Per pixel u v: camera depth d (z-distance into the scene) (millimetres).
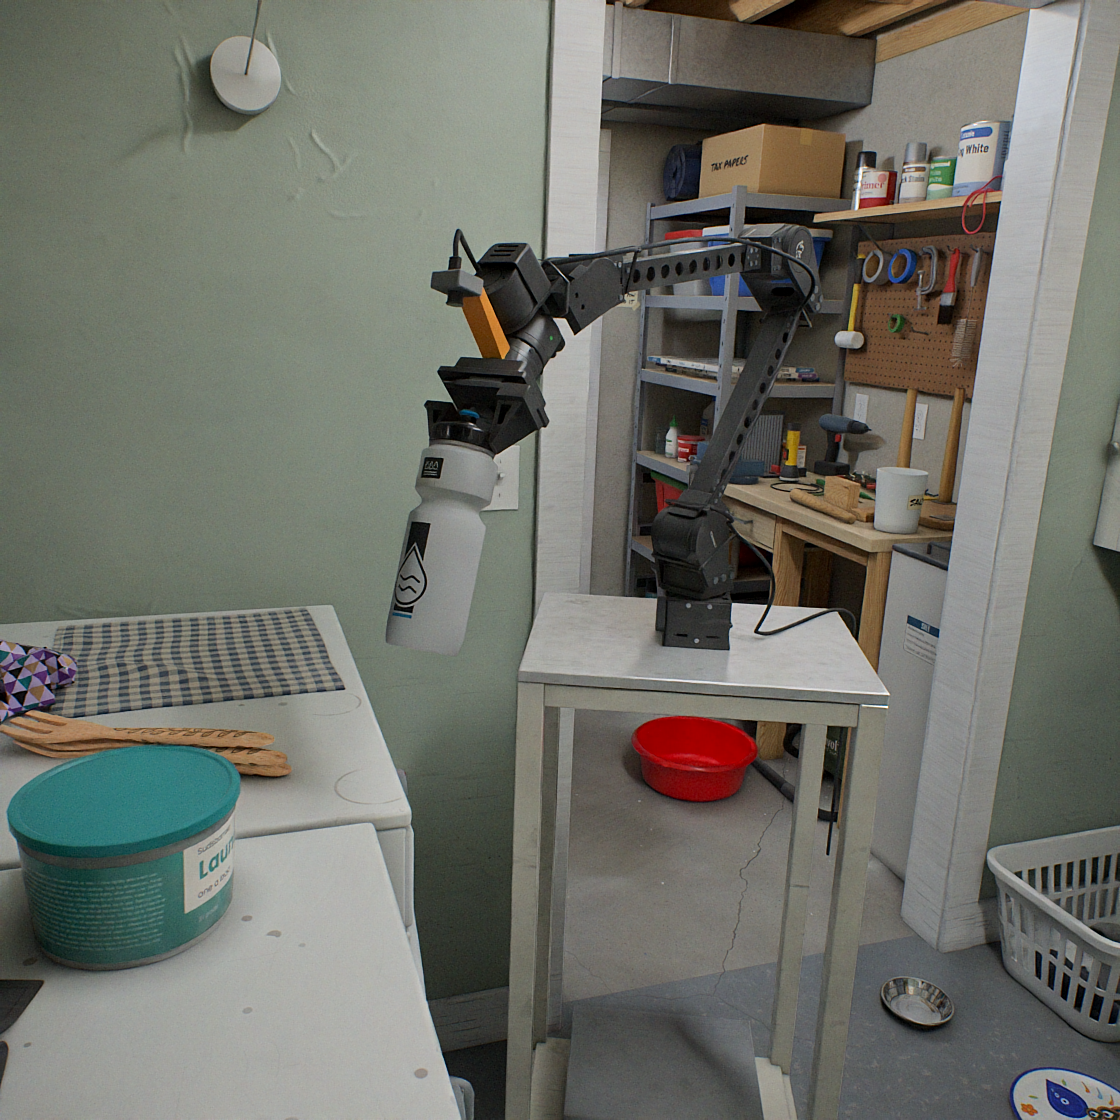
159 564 1612
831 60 3398
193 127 1473
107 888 693
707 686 1216
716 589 1337
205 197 1501
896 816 2682
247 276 1546
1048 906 2115
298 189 1538
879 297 3437
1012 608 2177
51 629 1427
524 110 1613
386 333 1632
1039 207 1987
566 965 2281
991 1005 2207
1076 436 2134
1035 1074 1991
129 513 1579
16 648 1197
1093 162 1954
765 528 3232
